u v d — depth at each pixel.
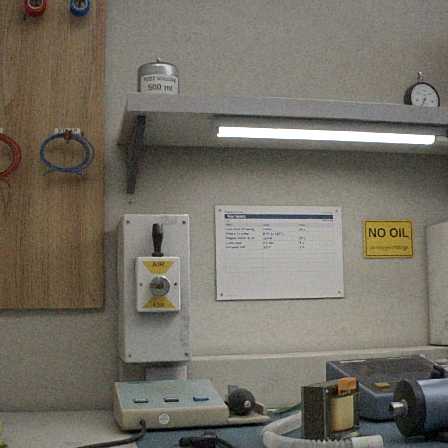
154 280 1.373
